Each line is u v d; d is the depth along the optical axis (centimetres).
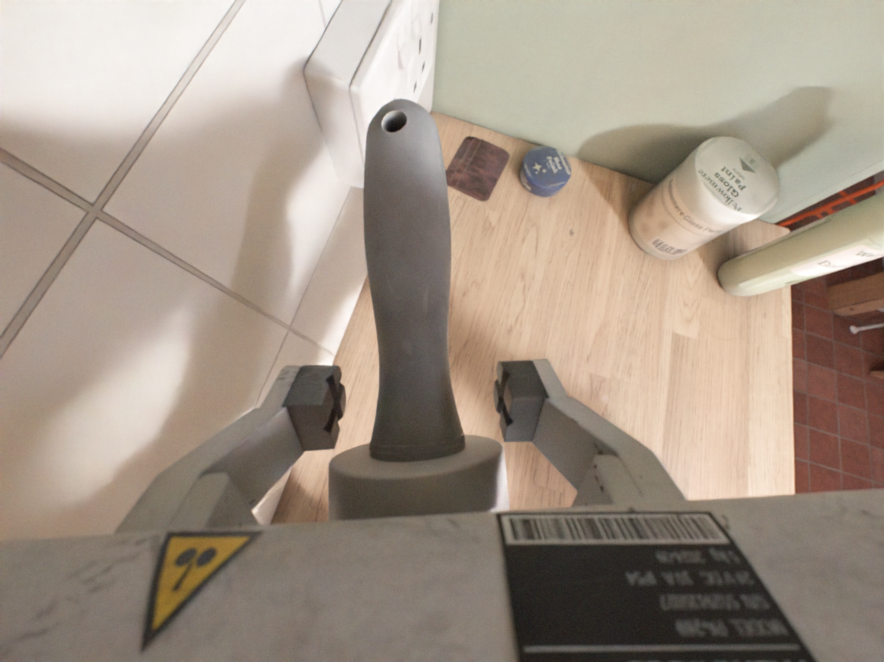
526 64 39.5
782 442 41.9
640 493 5.7
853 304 151.3
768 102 36.2
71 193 8.4
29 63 7.0
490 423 38.3
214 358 16.1
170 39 9.6
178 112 10.5
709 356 43.9
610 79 38.5
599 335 42.8
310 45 16.1
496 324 41.5
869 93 33.0
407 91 23.1
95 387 10.6
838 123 36.2
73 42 7.6
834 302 158.4
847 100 34.1
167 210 11.2
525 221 45.9
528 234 45.4
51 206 8.1
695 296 46.0
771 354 45.0
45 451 9.7
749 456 40.9
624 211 48.3
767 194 36.4
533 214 46.3
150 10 8.9
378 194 10.0
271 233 17.7
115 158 9.1
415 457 8.1
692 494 38.9
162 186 10.8
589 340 42.4
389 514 6.9
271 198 16.8
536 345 41.4
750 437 41.6
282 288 20.7
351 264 33.3
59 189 8.1
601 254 45.9
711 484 39.5
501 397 9.2
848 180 42.0
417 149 10.1
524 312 42.3
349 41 16.8
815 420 143.6
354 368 38.0
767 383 43.8
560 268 44.6
